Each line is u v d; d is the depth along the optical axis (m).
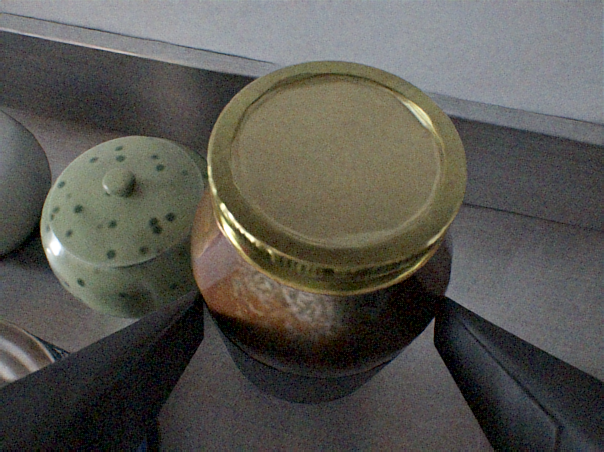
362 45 0.231
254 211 0.108
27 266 0.274
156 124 0.307
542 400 0.087
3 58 0.283
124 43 0.256
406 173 0.116
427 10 0.206
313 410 0.240
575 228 0.298
